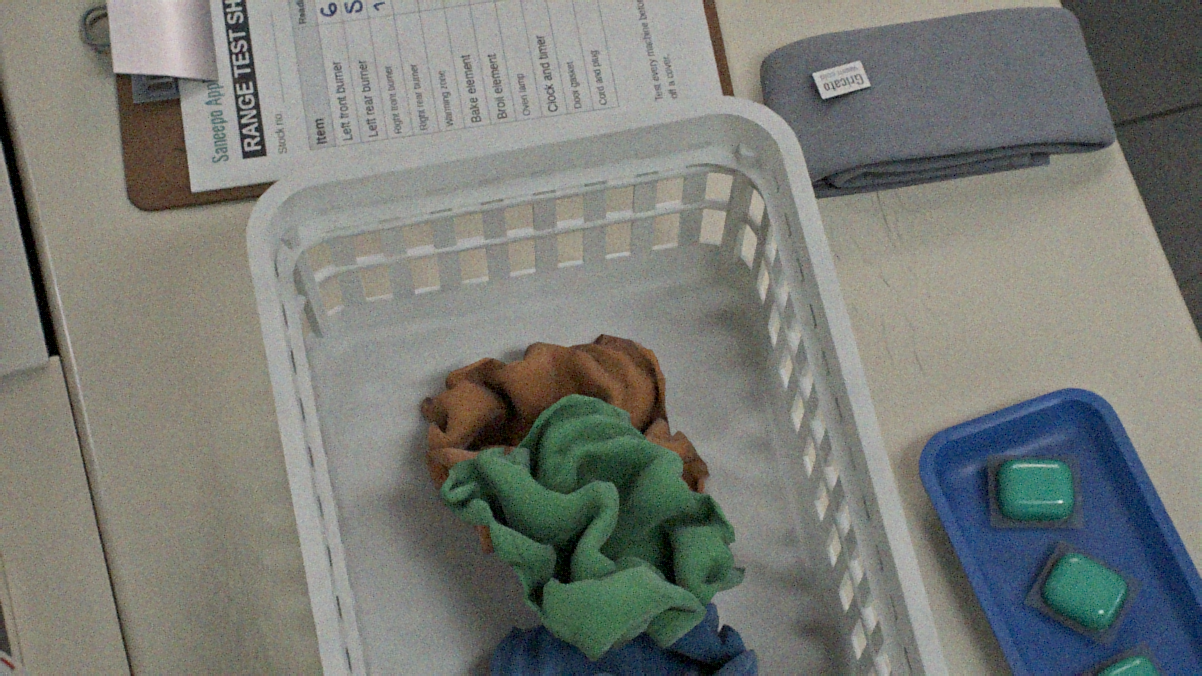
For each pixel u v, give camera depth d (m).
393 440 1.599
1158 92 2.789
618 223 1.596
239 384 1.618
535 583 1.479
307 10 1.720
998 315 1.639
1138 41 2.814
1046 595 1.544
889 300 1.642
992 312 1.639
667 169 1.572
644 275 1.638
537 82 1.699
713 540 1.500
